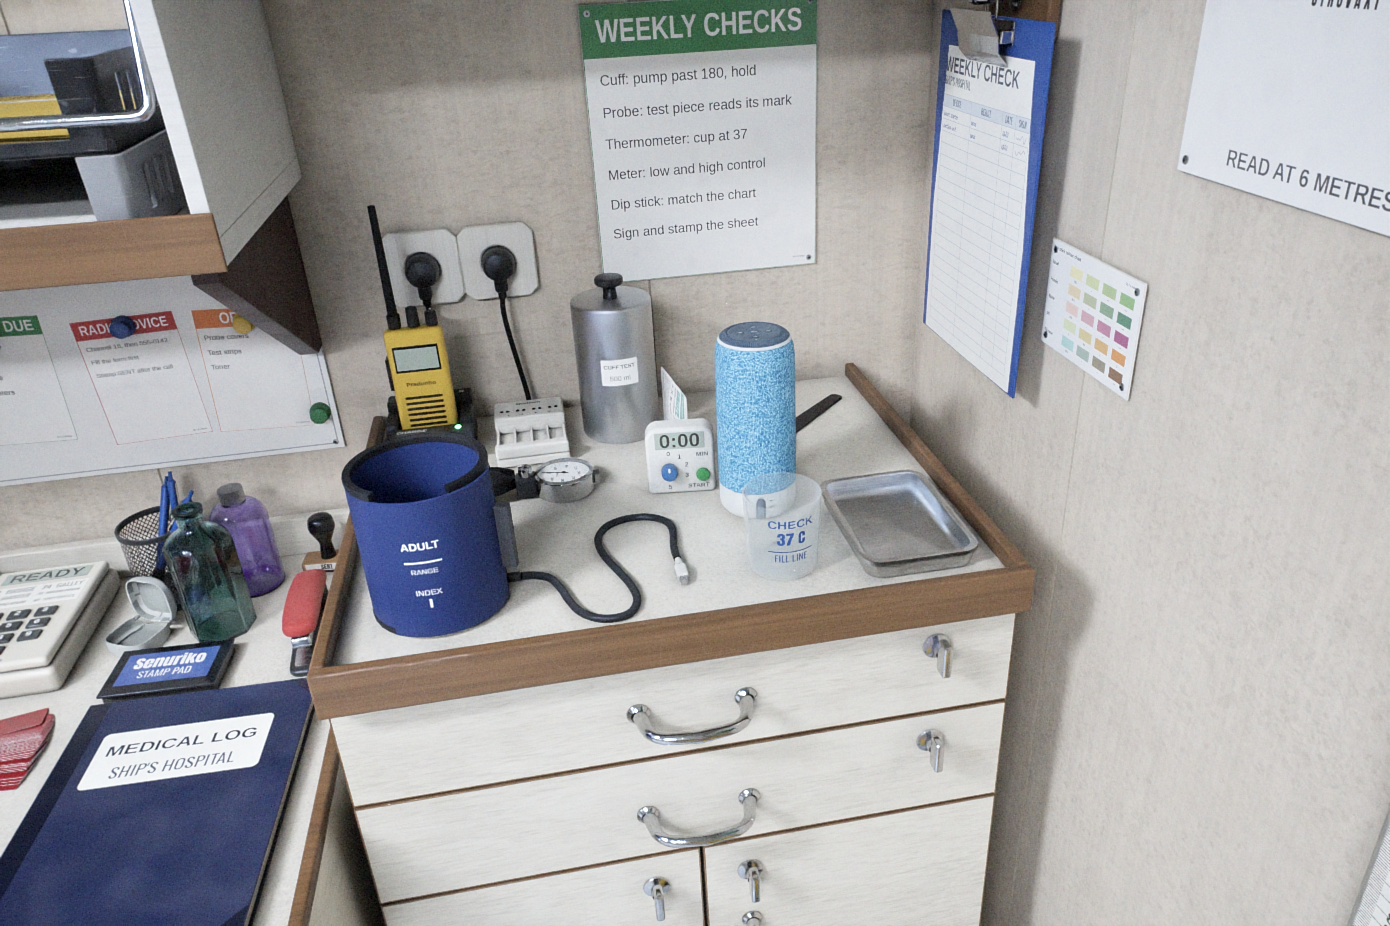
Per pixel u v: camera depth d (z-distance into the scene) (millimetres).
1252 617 726
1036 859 1142
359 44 1041
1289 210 643
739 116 1139
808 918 1042
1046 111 918
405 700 802
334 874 866
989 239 975
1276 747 719
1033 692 1094
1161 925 900
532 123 1106
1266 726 727
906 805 994
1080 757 1008
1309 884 704
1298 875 714
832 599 836
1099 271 857
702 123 1135
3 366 1113
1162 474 811
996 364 994
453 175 1115
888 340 1304
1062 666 1021
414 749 852
